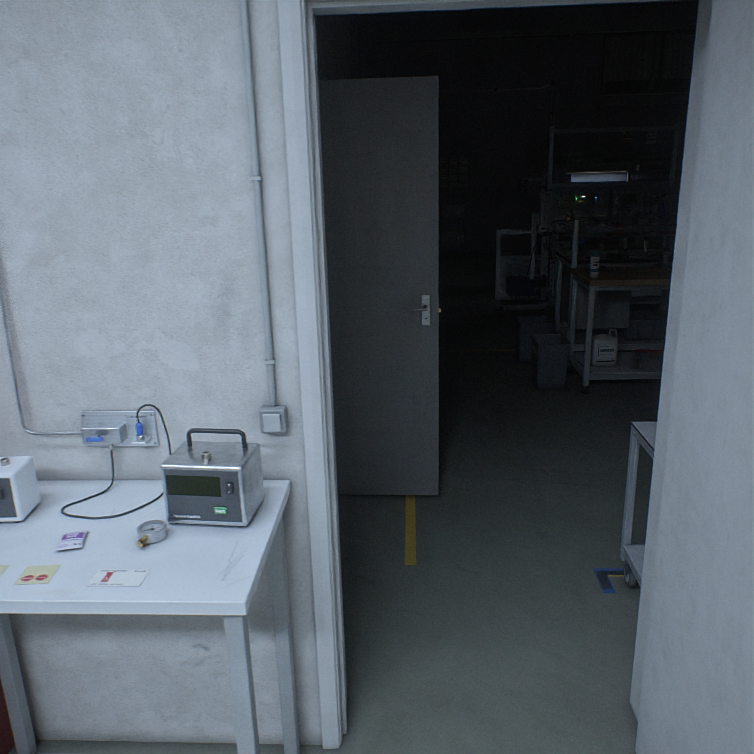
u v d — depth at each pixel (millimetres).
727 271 1456
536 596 2853
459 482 3865
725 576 1489
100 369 1832
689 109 1747
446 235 12403
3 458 1708
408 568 3073
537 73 11905
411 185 3248
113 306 1780
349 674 2453
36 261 1756
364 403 3583
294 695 2035
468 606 2802
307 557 1967
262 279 1720
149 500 1799
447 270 10973
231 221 1701
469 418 4797
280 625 1943
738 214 1405
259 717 2142
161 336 1797
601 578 2959
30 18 1589
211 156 1658
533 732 2184
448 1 1574
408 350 3483
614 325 5707
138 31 1585
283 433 1859
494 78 11963
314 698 2110
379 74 12040
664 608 1840
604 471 3945
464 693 2351
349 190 3274
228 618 1434
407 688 2380
